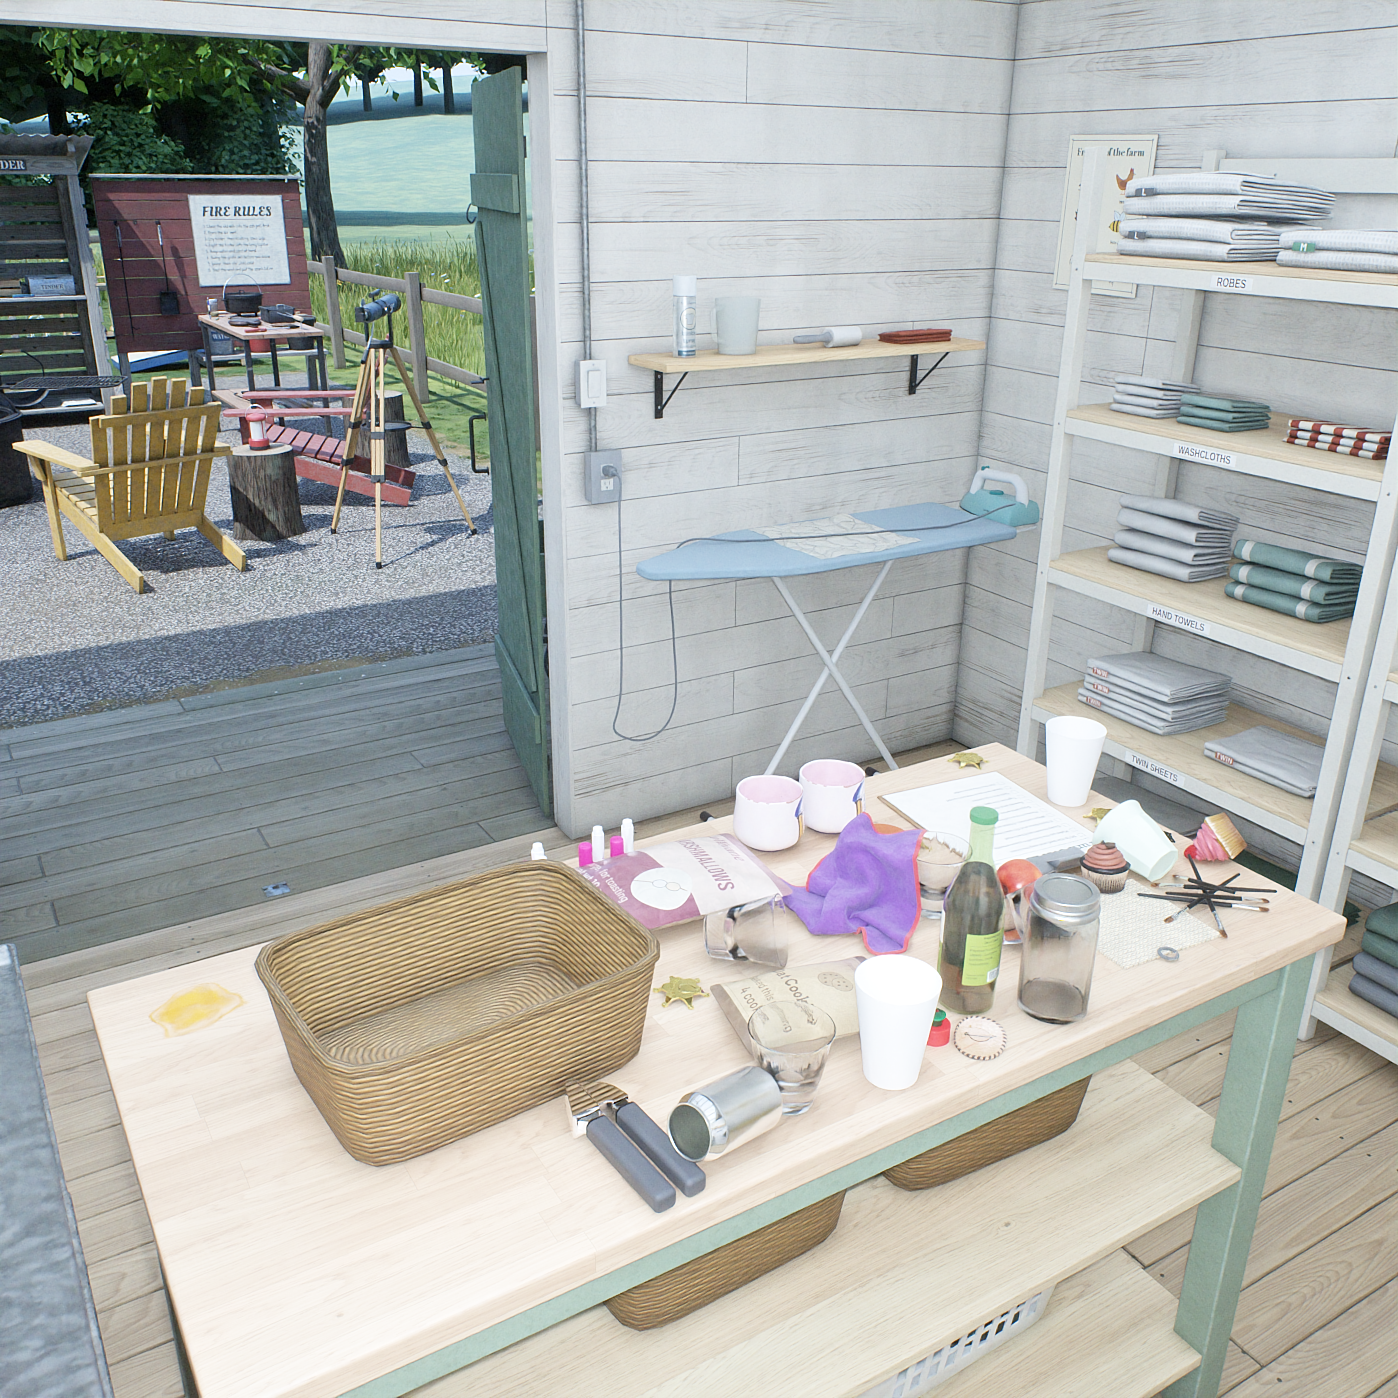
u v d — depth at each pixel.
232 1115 1.318
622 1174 1.234
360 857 3.642
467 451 8.926
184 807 3.915
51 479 6.197
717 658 3.809
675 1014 1.484
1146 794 3.545
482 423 9.894
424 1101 1.232
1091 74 3.439
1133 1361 1.952
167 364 12.668
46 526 6.957
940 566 4.158
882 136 3.513
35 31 38.176
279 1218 1.189
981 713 4.298
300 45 43.818
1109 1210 1.750
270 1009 1.485
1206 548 3.105
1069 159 3.546
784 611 3.883
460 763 4.225
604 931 1.465
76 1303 1.062
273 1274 1.129
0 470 7.252
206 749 4.307
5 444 7.262
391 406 8.224
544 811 3.841
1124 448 3.581
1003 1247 1.688
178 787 4.041
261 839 3.733
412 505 7.478
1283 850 3.387
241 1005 1.490
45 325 9.958
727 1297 1.608
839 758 4.205
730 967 1.573
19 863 3.590
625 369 3.342
